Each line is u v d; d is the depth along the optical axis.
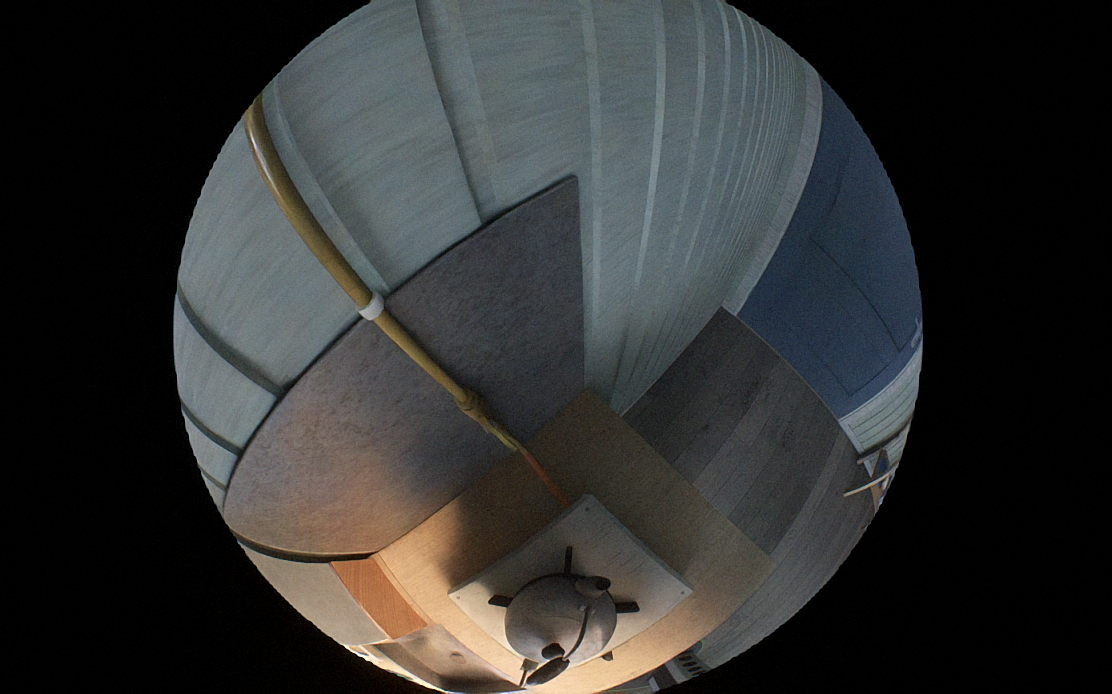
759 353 1.416
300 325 0.121
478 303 0.204
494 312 0.223
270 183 0.059
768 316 1.323
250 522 0.117
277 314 0.106
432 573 0.393
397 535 0.416
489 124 0.128
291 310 0.113
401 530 0.410
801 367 1.263
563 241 0.223
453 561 0.407
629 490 0.449
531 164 0.164
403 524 0.395
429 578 0.386
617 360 0.640
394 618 0.273
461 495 0.471
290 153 0.071
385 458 0.242
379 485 0.264
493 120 0.127
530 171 0.168
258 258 0.083
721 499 1.090
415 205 0.133
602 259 0.299
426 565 0.401
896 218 0.285
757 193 0.655
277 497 0.149
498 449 0.441
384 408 0.201
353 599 0.242
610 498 0.446
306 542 0.217
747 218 0.734
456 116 0.119
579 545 0.357
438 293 0.173
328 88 0.059
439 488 0.387
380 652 0.224
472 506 0.460
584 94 0.154
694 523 0.399
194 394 0.058
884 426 0.666
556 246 0.222
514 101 0.125
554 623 0.194
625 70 0.146
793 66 0.294
